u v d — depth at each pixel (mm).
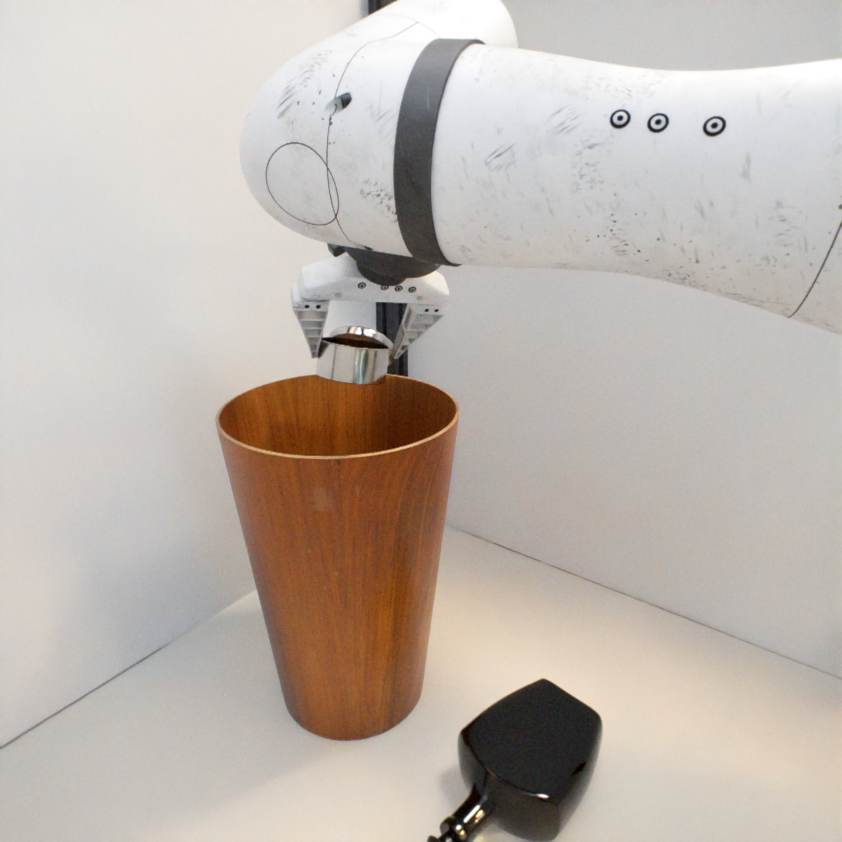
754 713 741
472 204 276
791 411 735
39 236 607
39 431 649
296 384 740
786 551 787
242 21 726
